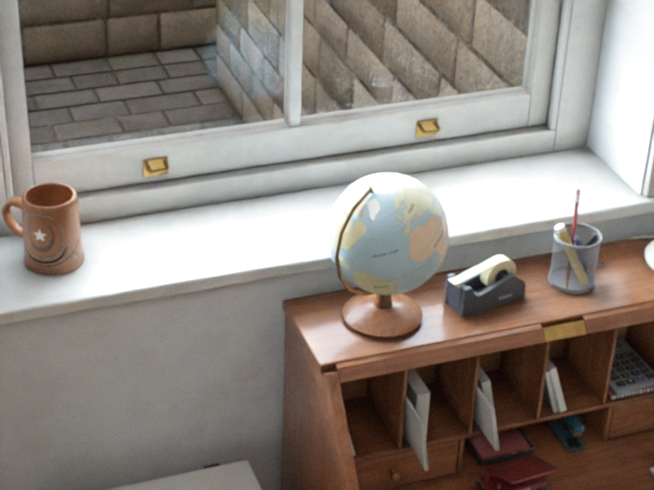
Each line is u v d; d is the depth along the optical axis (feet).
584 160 9.010
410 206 7.346
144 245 8.004
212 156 8.337
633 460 8.607
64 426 8.068
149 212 8.302
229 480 8.186
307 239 8.112
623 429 8.757
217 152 8.335
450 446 8.307
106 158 8.102
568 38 8.692
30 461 8.114
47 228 7.560
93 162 8.086
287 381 8.262
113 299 7.613
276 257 7.942
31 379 7.821
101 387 8.015
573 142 9.128
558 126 9.018
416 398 8.036
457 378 8.342
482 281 8.024
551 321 7.943
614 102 8.773
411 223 7.319
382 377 8.245
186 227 8.180
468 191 8.632
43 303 7.495
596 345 8.536
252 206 8.402
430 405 8.521
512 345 7.840
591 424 8.859
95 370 7.939
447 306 8.018
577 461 8.583
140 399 8.156
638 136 8.571
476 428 8.353
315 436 7.894
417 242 7.332
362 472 8.168
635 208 8.576
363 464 8.137
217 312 8.022
